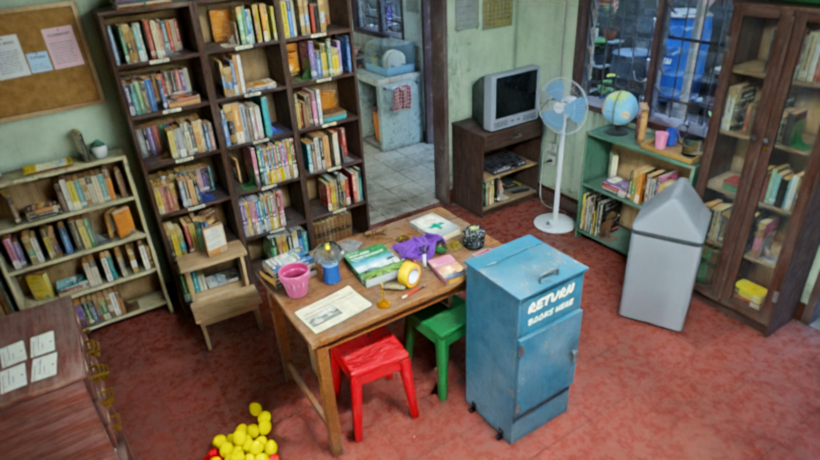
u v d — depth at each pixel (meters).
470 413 2.886
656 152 3.546
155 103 3.153
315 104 3.667
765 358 3.102
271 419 2.926
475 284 2.538
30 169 3.108
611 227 4.219
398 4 7.632
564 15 4.166
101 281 3.484
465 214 4.807
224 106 3.359
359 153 4.011
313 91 3.626
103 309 3.557
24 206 3.234
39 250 3.226
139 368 3.328
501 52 4.673
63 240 3.277
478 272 2.472
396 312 2.492
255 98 3.555
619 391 2.956
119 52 3.089
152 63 3.046
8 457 1.854
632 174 3.760
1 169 3.107
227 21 3.356
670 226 3.072
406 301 2.527
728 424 2.726
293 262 2.633
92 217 3.457
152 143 3.372
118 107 3.303
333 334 2.353
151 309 3.848
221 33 3.374
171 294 3.933
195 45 3.177
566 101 3.992
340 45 3.699
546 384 2.619
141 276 3.769
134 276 3.569
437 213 3.257
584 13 4.043
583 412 2.848
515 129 4.516
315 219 3.992
